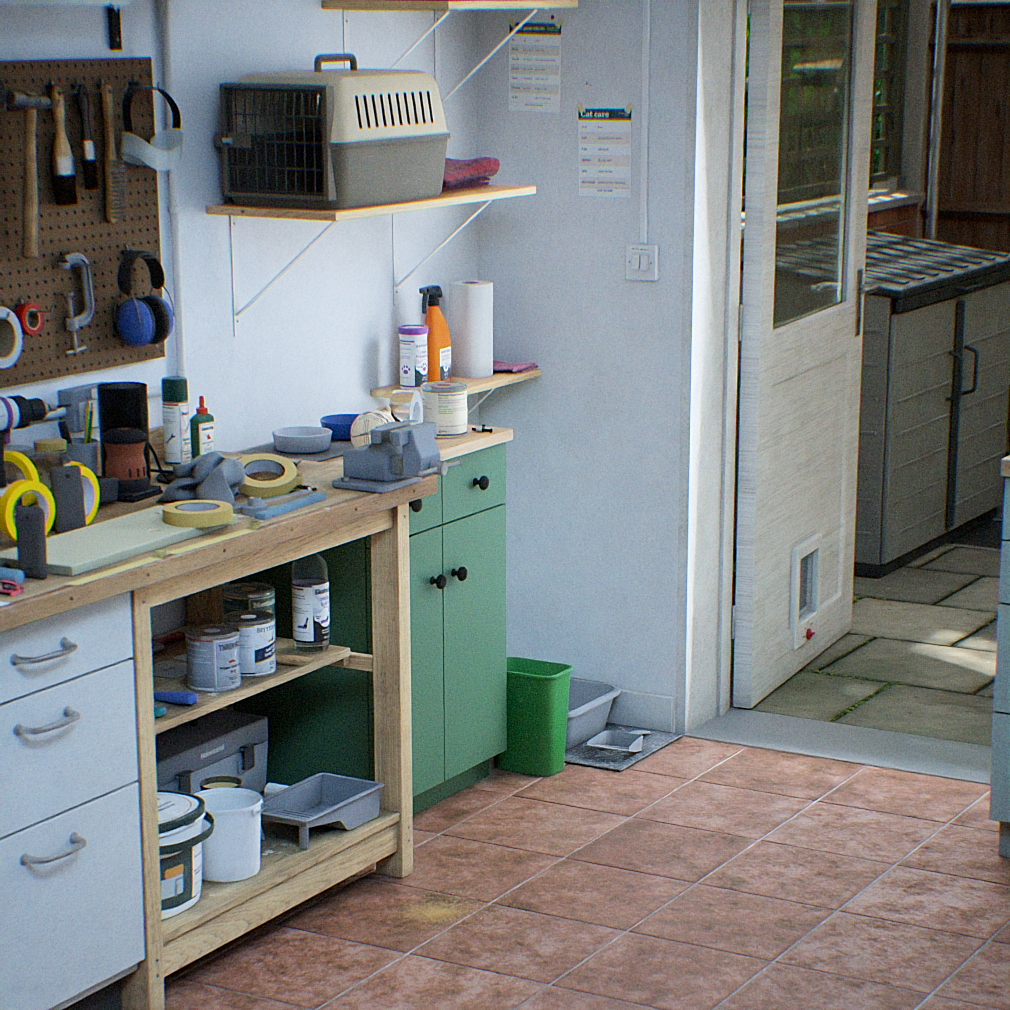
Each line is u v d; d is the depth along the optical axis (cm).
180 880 473.0
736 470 829.6
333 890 530.6
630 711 646.7
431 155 554.0
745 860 548.2
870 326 794.5
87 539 447.5
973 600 783.7
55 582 422.7
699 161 606.1
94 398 507.3
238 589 532.7
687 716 641.5
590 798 590.6
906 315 797.5
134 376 525.4
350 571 543.7
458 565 572.5
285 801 525.7
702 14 597.3
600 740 626.2
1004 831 549.3
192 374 542.7
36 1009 434.7
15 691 418.8
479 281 624.1
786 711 663.0
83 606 431.4
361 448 506.1
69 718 425.4
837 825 571.4
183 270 535.5
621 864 545.7
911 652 722.0
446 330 612.1
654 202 612.4
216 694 495.0
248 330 558.5
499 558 588.8
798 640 693.5
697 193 607.4
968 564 833.4
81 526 460.8
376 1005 470.2
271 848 511.3
